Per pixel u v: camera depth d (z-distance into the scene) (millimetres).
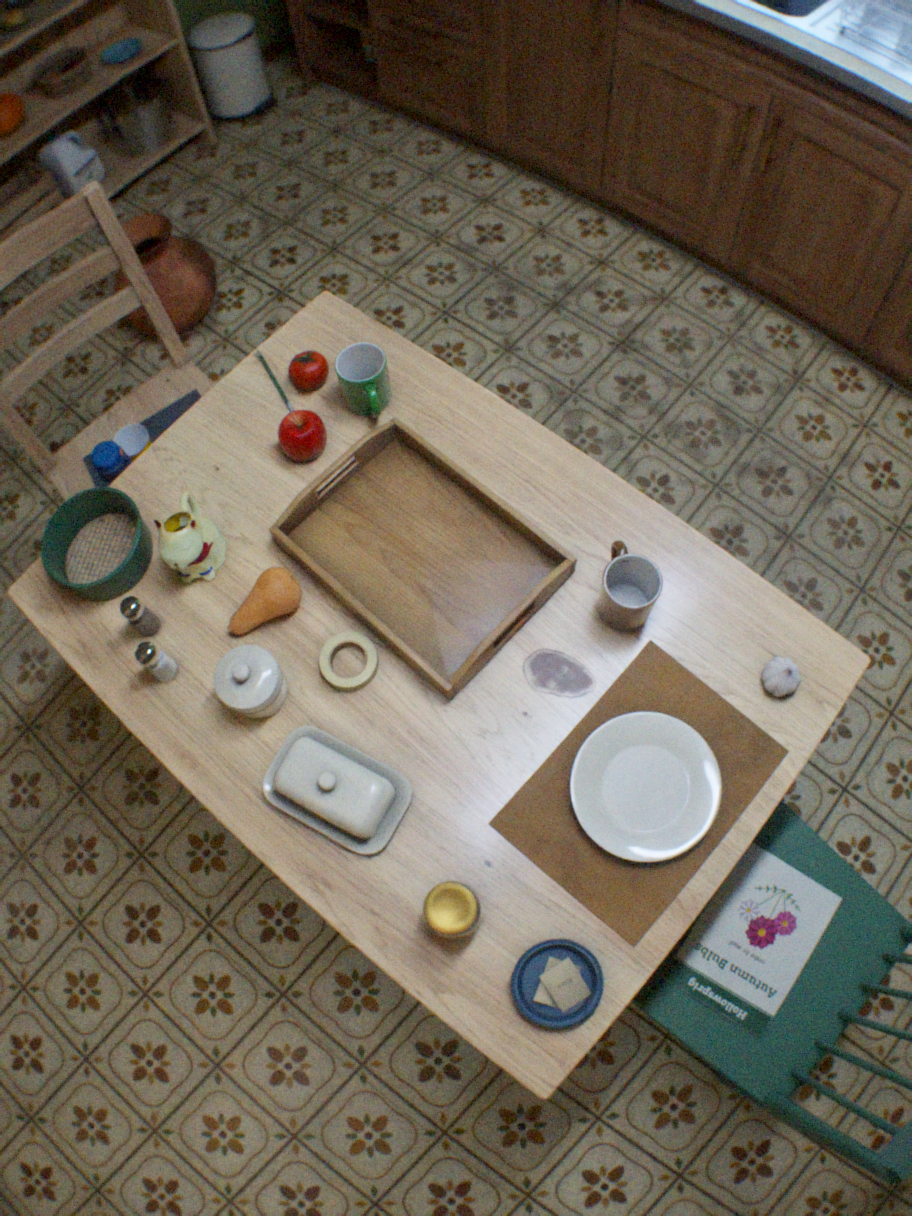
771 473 2119
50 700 1961
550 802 1090
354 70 2693
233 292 2436
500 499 1214
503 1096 1589
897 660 1912
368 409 1313
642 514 1247
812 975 1246
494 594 1198
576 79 2053
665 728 1105
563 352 2288
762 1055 1202
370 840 1076
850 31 1541
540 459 1289
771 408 2197
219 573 1238
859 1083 1545
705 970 1258
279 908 1760
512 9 1970
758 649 1159
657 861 1054
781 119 1730
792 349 2275
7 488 2208
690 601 1191
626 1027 1634
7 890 1781
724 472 2125
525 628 1186
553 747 1121
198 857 1807
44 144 2445
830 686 1134
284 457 1310
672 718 1105
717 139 1918
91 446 1696
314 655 1183
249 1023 1663
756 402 2206
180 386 1742
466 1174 1524
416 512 1252
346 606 1202
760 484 2108
